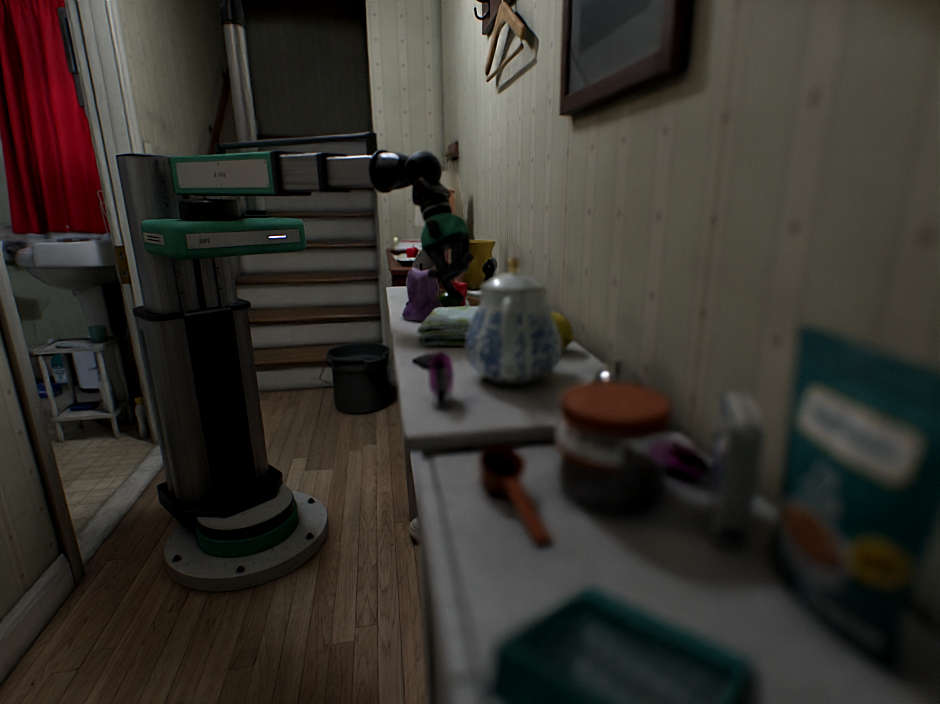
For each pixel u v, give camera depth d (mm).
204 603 1486
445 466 614
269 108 4436
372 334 3379
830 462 372
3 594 1276
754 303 570
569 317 1134
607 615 378
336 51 4427
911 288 401
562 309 1175
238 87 1497
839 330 466
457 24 2283
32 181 2882
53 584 1442
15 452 1349
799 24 490
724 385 629
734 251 597
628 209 841
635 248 826
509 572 441
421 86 2824
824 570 367
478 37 1876
